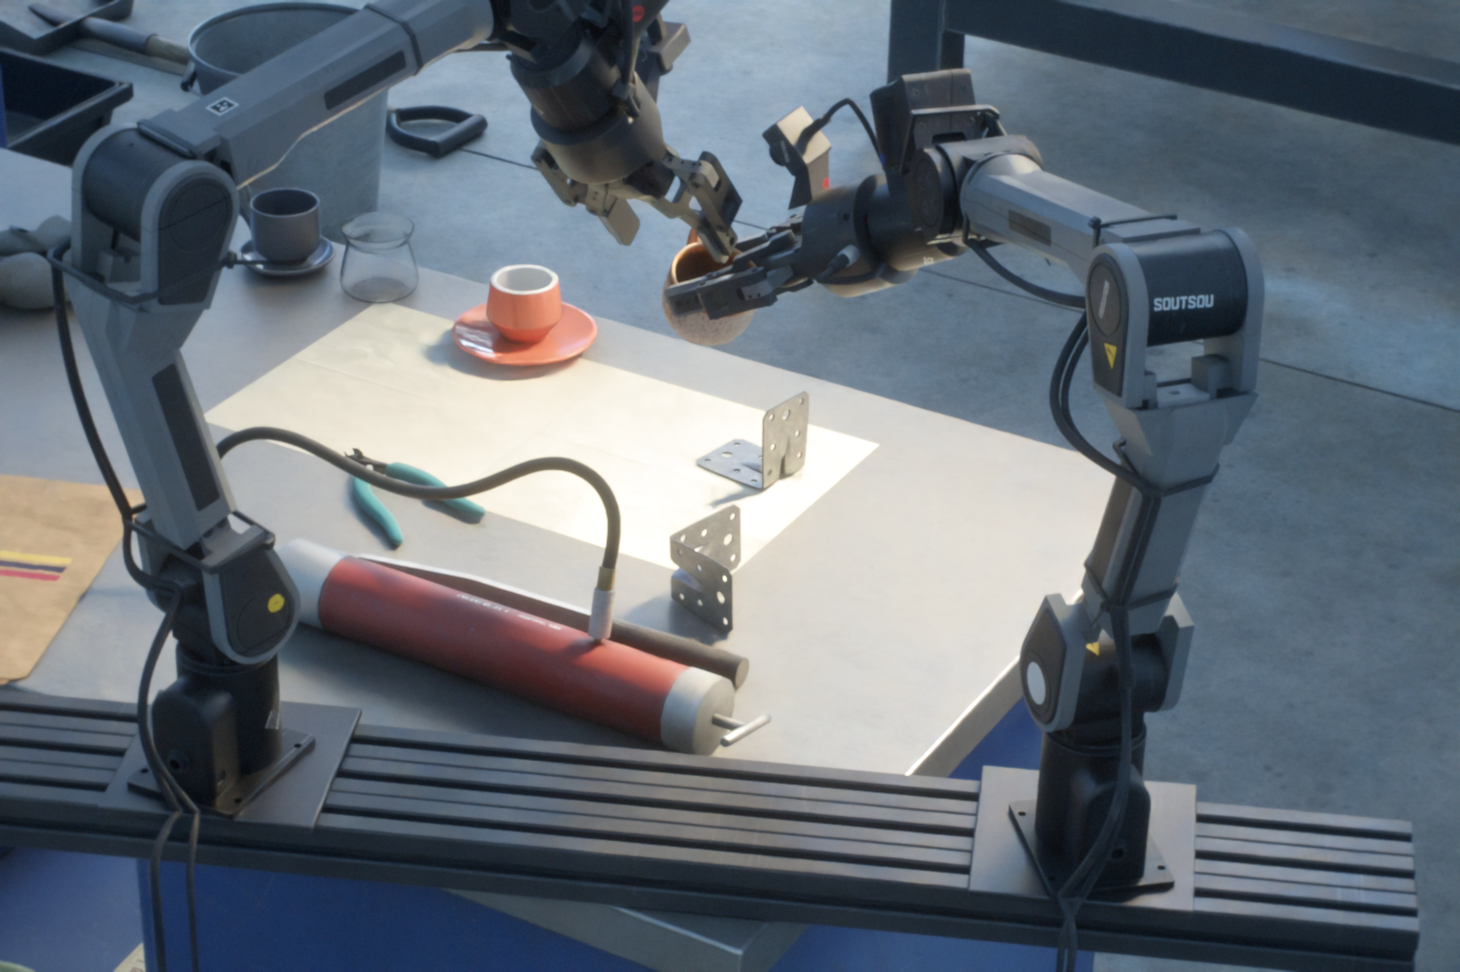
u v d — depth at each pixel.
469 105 5.343
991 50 5.602
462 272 4.813
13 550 2.451
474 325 2.764
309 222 2.843
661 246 4.905
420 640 2.301
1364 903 2.051
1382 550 4.188
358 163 4.788
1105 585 1.947
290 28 4.913
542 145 2.221
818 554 2.479
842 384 4.541
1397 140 5.314
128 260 1.956
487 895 2.151
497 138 5.232
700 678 2.223
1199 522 4.238
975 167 2.049
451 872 2.098
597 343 2.769
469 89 5.400
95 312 1.927
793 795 2.136
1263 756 3.779
